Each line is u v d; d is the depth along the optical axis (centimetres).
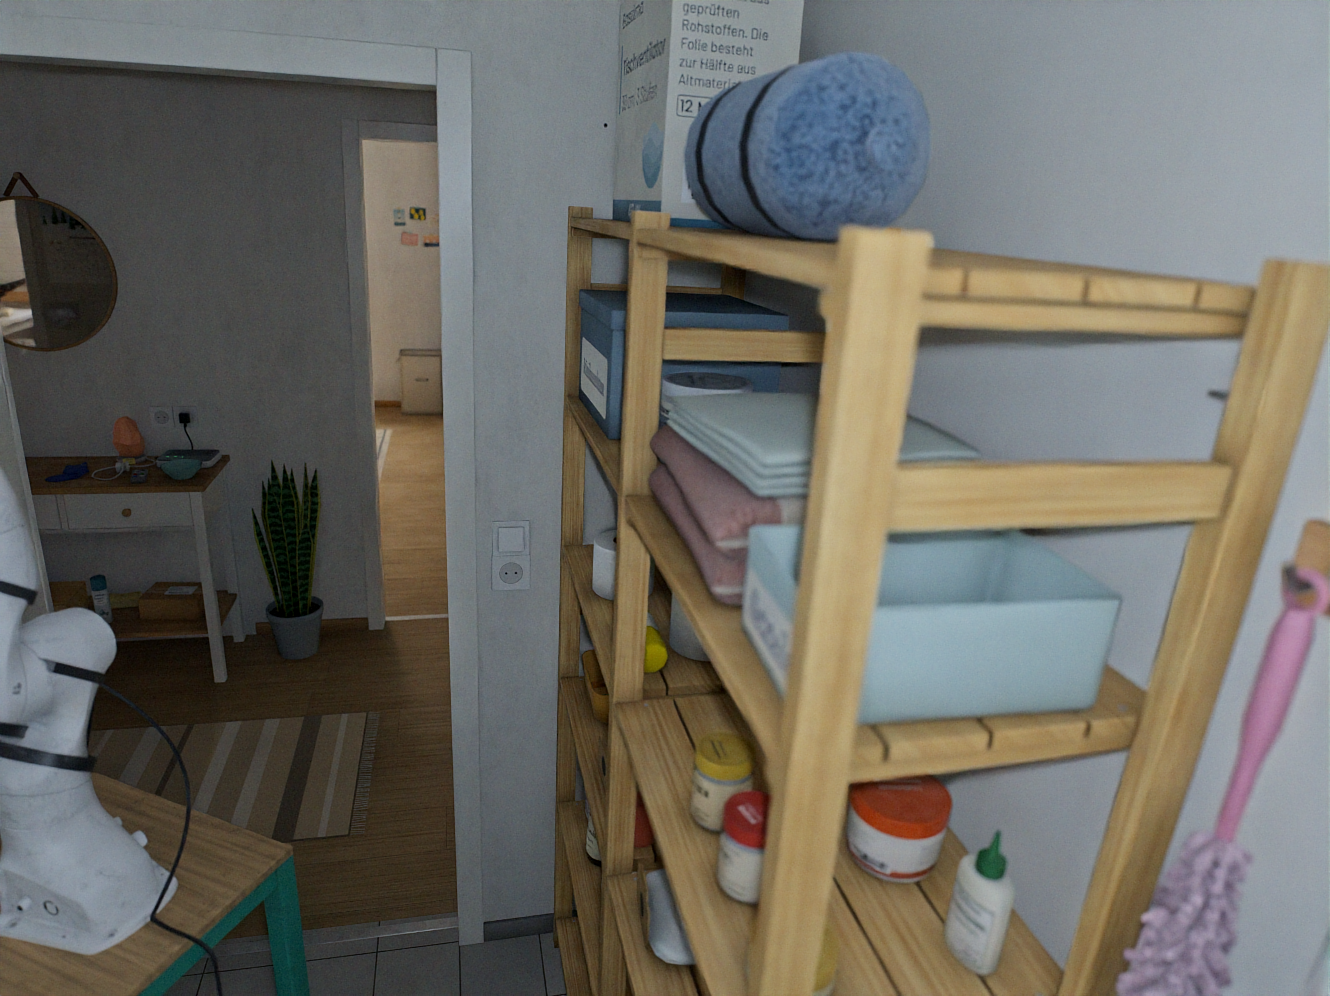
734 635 76.9
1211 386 66.7
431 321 735.2
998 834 78.5
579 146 159.4
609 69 156.2
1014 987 79.7
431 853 243.3
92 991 99.4
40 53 133.8
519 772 202.0
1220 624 62.0
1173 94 69.3
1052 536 85.4
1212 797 67.2
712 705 123.6
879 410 49.5
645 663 130.1
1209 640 62.3
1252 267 62.8
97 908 105.7
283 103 295.4
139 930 108.4
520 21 150.2
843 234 47.7
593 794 151.6
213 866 119.8
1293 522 60.1
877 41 117.8
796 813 58.3
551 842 211.0
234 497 335.8
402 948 211.4
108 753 274.8
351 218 311.3
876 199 84.4
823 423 50.9
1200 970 62.0
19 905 105.5
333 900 224.4
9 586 97.2
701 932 84.2
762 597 71.1
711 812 96.9
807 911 61.7
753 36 121.0
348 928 216.1
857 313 47.2
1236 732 65.0
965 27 97.5
